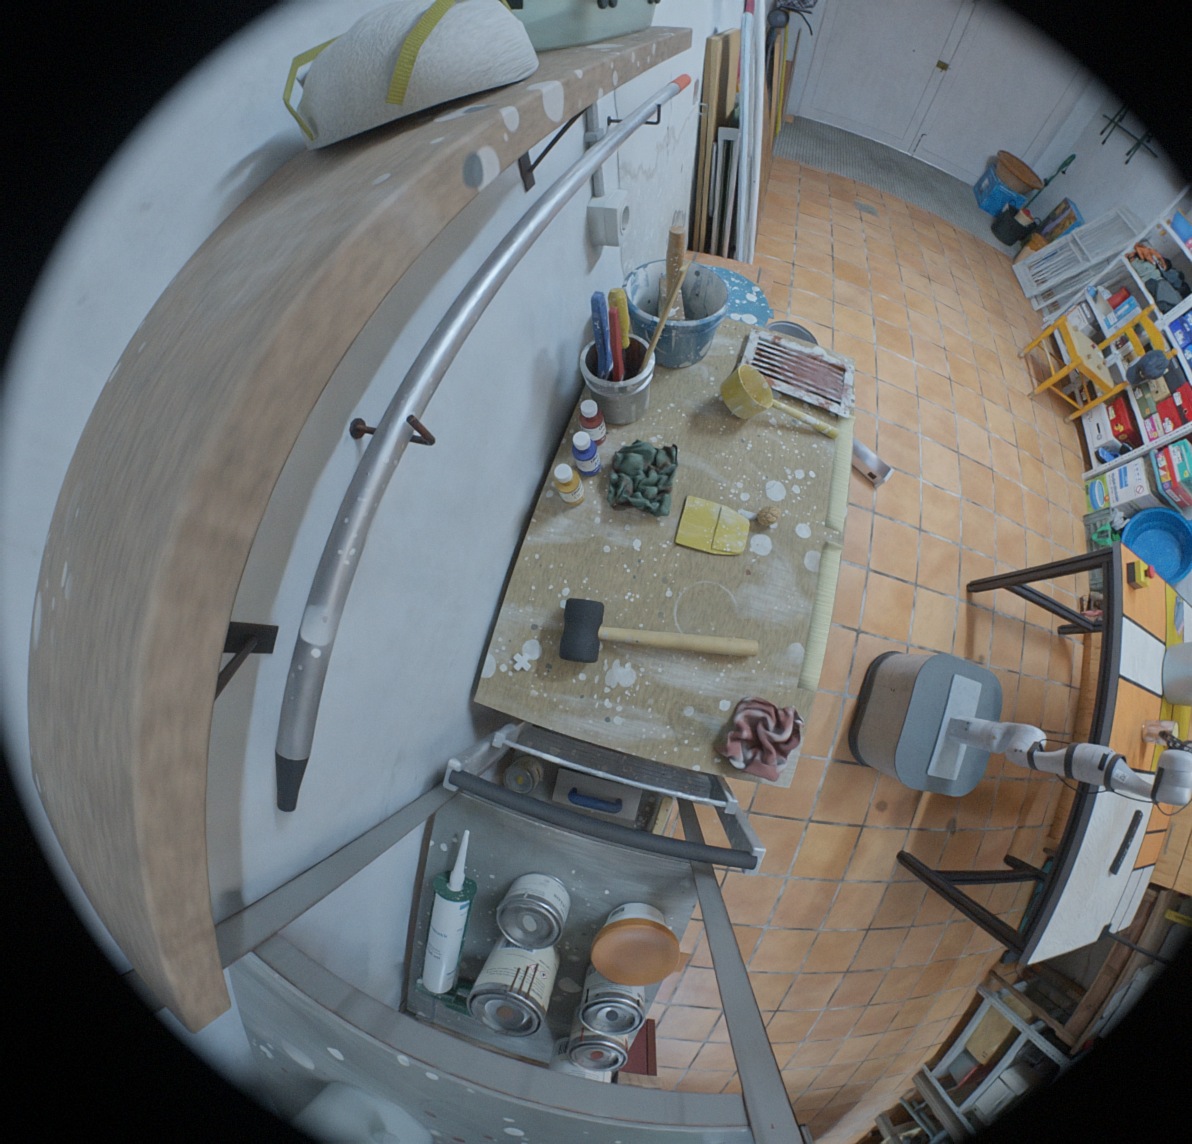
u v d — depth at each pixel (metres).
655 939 0.319
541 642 0.522
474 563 0.456
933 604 1.318
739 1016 0.164
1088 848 0.437
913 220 1.974
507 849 0.403
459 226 0.222
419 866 0.424
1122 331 0.990
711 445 0.587
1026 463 1.474
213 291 0.054
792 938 1.028
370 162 0.064
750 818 1.158
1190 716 0.474
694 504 0.560
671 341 0.544
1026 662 1.248
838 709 1.240
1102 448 1.298
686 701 0.504
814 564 0.545
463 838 0.381
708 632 0.525
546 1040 0.317
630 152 0.416
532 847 0.404
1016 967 0.831
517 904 0.332
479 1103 0.072
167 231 0.050
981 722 0.812
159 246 0.051
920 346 1.622
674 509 0.564
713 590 0.537
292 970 0.097
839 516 0.560
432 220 0.072
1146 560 1.090
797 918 1.051
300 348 0.055
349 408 0.202
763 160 1.690
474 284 0.210
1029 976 0.770
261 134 0.060
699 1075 0.826
